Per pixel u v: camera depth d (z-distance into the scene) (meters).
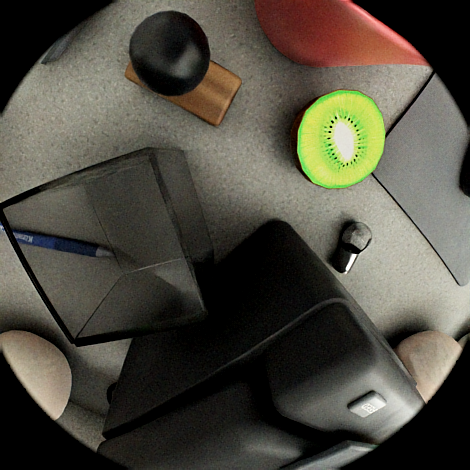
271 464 0.082
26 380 0.148
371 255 0.198
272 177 0.162
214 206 0.168
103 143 0.144
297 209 0.174
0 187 0.147
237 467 0.080
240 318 0.117
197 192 0.163
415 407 0.090
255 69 0.133
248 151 0.154
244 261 0.155
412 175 0.164
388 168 0.161
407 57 0.058
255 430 0.074
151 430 0.102
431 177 0.166
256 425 0.076
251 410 0.080
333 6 0.051
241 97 0.139
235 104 0.141
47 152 0.142
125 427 0.123
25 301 0.192
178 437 0.088
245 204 0.169
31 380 0.152
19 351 0.161
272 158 0.157
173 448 0.085
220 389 0.094
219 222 0.174
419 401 0.093
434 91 0.138
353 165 0.127
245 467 0.081
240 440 0.072
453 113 0.144
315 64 0.117
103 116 0.137
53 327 0.208
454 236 0.193
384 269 0.206
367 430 0.090
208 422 0.084
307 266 0.110
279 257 0.129
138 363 0.163
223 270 0.168
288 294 0.104
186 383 0.110
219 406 0.086
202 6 0.115
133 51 0.069
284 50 0.117
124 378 0.162
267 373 0.088
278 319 0.098
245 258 0.156
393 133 0.150
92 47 0.119
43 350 0.180
